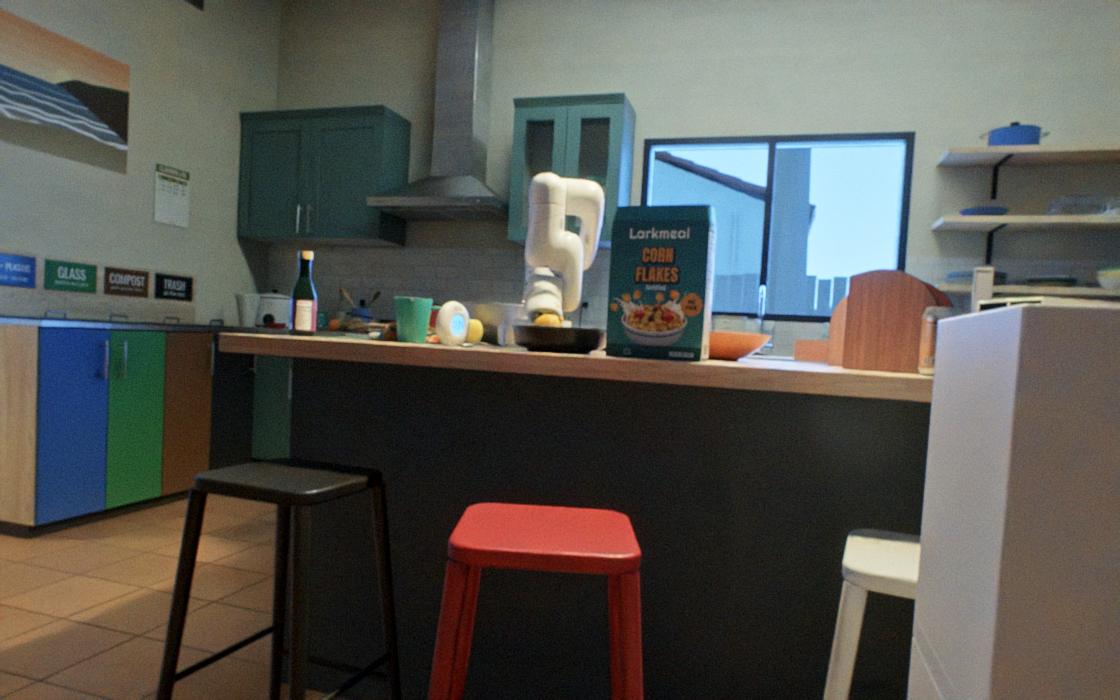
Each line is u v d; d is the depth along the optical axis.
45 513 2.939
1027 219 3.251
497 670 1.683
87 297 3.536
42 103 3.278
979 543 0.488
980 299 1.734
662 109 4.018
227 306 4.489
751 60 3.867
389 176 4.270
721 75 3.916
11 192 3.179
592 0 4.122
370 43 4.564
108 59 3.579
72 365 3.010
